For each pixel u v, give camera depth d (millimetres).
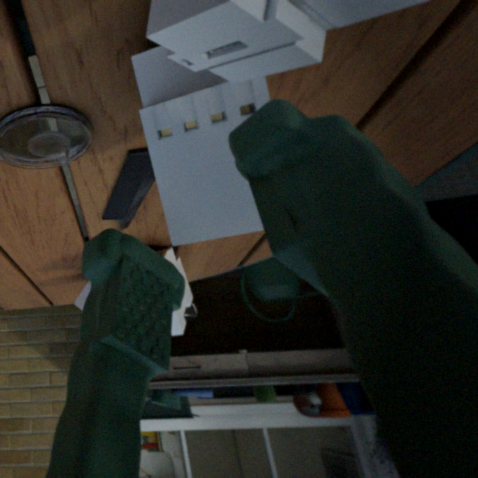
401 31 175
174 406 1784
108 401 112
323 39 102
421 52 194
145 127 139
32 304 680
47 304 686
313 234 77
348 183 79
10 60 182
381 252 66
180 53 111
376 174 77
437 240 63
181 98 134
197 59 113
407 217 67
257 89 125
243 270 2039
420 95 215
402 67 196
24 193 303
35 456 2185
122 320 121
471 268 65
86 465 100
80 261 466
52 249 424
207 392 1842
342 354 1742
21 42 187
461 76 203
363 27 172
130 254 135
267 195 93
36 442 2207
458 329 53
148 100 153
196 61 114
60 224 362
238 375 1758
